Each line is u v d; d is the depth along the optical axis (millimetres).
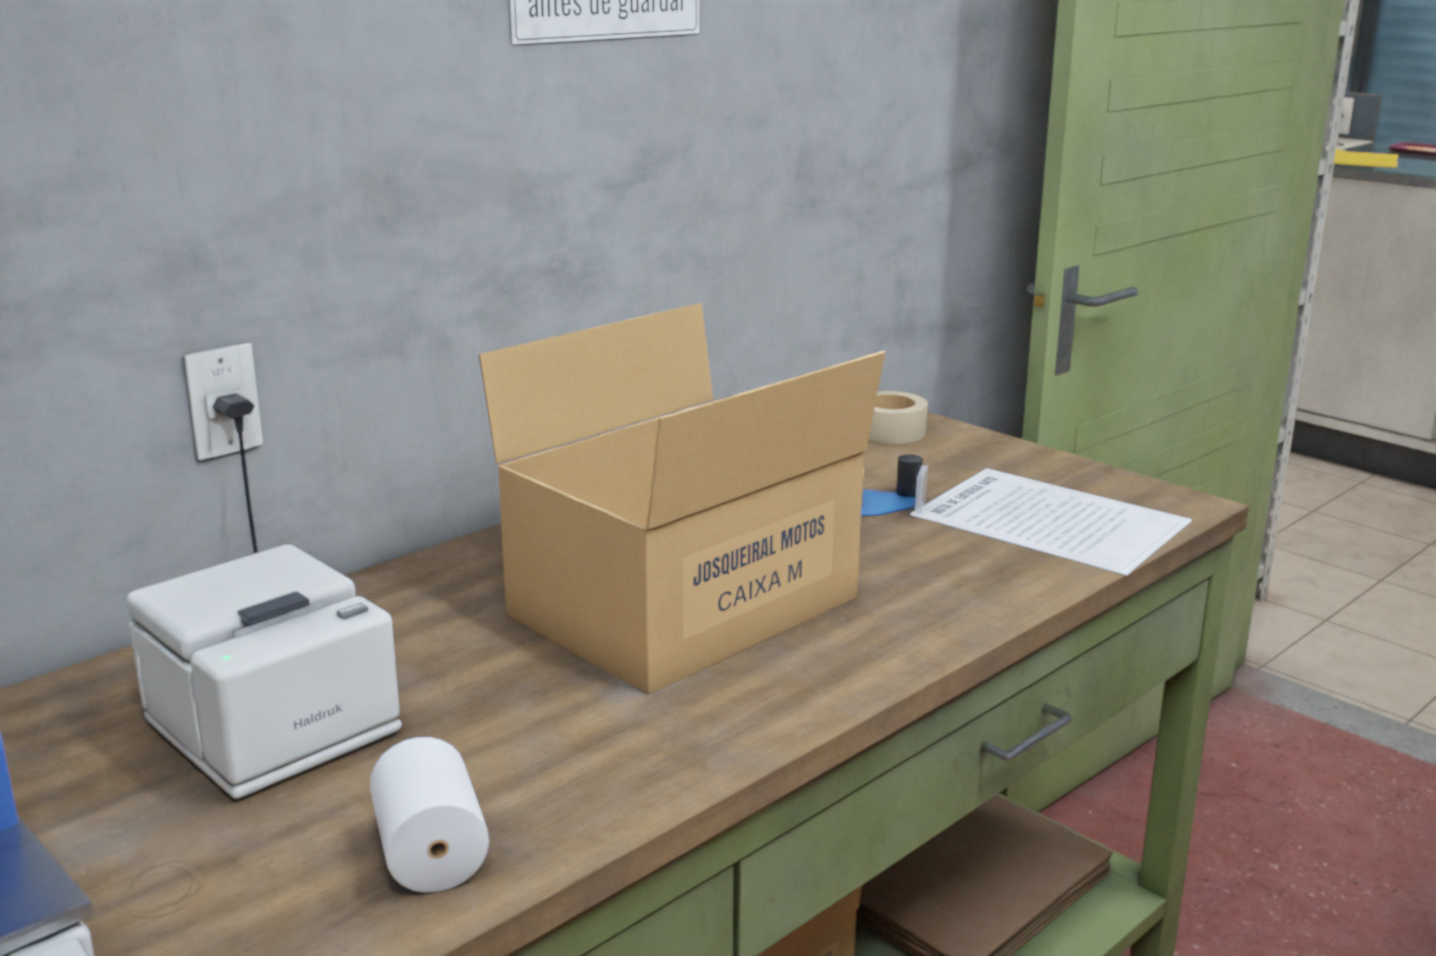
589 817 1212
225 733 1204
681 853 1218
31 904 981
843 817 1405
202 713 1228
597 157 1787
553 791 1249
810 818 1365
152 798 1236
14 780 1261
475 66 1629
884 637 1525
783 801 1320
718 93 1904
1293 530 3973
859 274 2210
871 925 1989
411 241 1628
